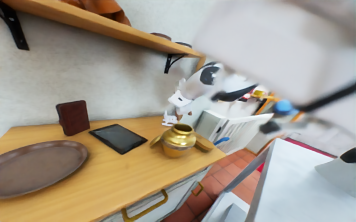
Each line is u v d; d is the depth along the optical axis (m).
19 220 0.185
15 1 0.211
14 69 0.320
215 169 1.222
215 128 0.860
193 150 0.436
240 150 1.656
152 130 0.524
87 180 0.263
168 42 0.353
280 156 0.443
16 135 0.355
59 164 0.283
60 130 0.413
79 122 0.401
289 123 0.120
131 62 0.457
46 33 0.311
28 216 0.191
